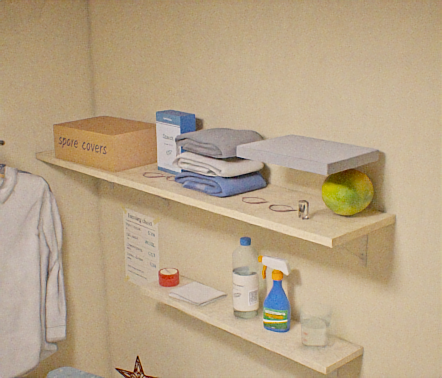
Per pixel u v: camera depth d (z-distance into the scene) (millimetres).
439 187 1823
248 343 2476
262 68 2183
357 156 1836
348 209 1869
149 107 2614
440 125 1785
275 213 1961
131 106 2690
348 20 1922
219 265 2505
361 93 1941
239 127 2304
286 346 2121
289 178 2193
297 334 2194
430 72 1775
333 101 2015
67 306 2968
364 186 1885
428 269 1894
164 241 2705
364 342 2102
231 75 2284
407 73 1824
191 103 2446
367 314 2075
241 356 2517
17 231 2543
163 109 2559
